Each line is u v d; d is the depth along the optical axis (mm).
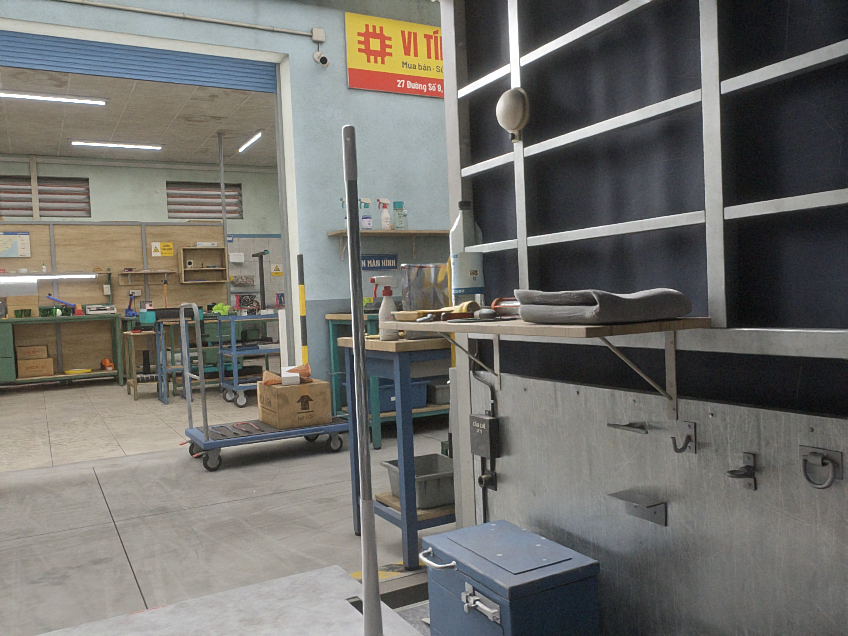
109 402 6945
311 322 4734
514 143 1803
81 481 3766
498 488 1958
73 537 2837
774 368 1262
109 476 3851
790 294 1224
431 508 2426
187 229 9416
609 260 1621
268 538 2719
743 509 1273
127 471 3951
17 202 10464
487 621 1527
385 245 4987
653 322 1237
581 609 1538
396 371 2322
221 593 2210
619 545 1555
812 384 1202
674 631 1432
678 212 1428
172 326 7175
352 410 2677
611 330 1190
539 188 1802
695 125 1383
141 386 8250
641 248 1533
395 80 4985
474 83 1948
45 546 2743
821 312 1182
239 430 4083
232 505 3188
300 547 2604
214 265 9583
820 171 1163
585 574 1534
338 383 4762
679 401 1386
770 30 1232
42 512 3213
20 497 3494
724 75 1272
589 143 1662
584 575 1533
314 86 4723
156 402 6790
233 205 13106
